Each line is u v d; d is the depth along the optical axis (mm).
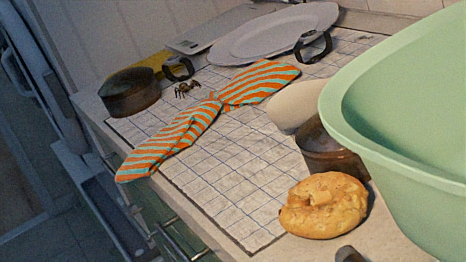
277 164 798
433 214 481
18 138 2965
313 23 1214
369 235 613
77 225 2949
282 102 752
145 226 1629
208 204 774
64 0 1416
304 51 1120
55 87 1505
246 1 1599
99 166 1754
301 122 786
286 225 645
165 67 1237
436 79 662
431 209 479
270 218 698
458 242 476
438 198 457
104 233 1943
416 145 660
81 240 2810
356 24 1149
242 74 1029
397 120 647
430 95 662
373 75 630
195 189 820
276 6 1450
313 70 1027
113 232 1784
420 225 516
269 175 781
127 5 1477
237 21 1388
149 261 1641
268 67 1015
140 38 1508
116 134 1104
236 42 1273
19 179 3737
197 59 1315
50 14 1410
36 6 1394
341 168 685
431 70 659
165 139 946
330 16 1178
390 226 613
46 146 3028
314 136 698
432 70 659
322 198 663
